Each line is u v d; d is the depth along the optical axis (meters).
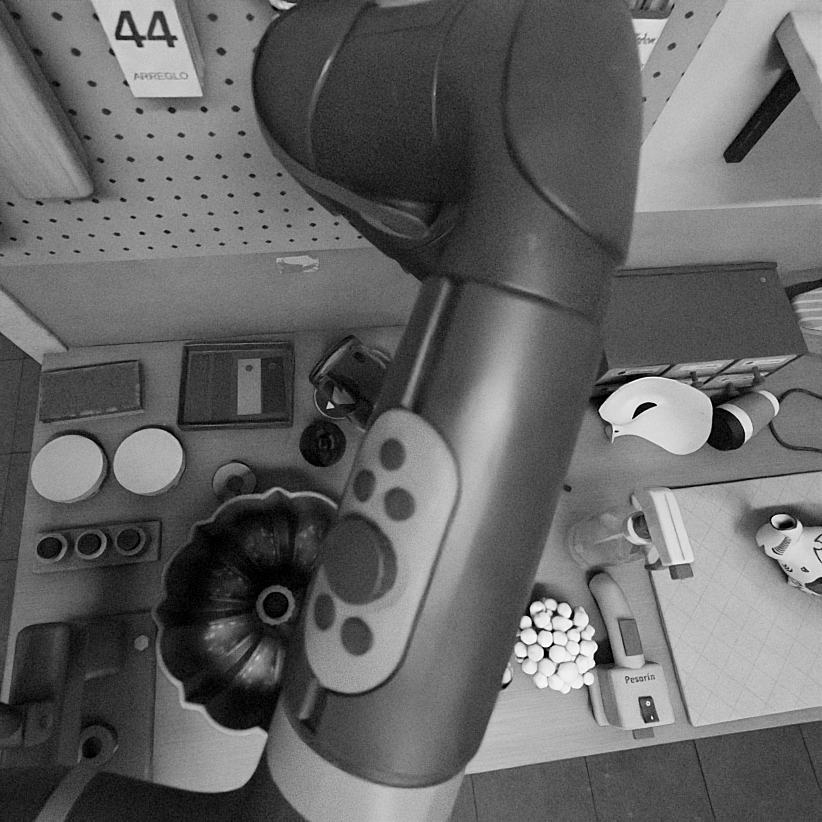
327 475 0.779
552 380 0.202
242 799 0.250
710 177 0.633
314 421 0.805
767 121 0.545
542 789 1.428
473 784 1.421
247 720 0.607
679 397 0.749
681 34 0.443
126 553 0.695
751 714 0.702
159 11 0.338
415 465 0.202
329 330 0.858
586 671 0.703
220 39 0.405
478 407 0.198
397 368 0.218
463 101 0.215
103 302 0.726
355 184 0.292
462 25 0.218
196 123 0.468
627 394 0.763
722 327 0.771
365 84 0.247
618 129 0.204
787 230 0.751
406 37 0.234
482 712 0.222
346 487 0.234
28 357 1.728
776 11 0.455
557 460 0.213
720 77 0.508
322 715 0.213
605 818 1.417
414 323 0.217
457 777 0.230
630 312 0.768
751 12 0.453
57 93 0.430
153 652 0.674
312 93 0.262
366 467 0.217
